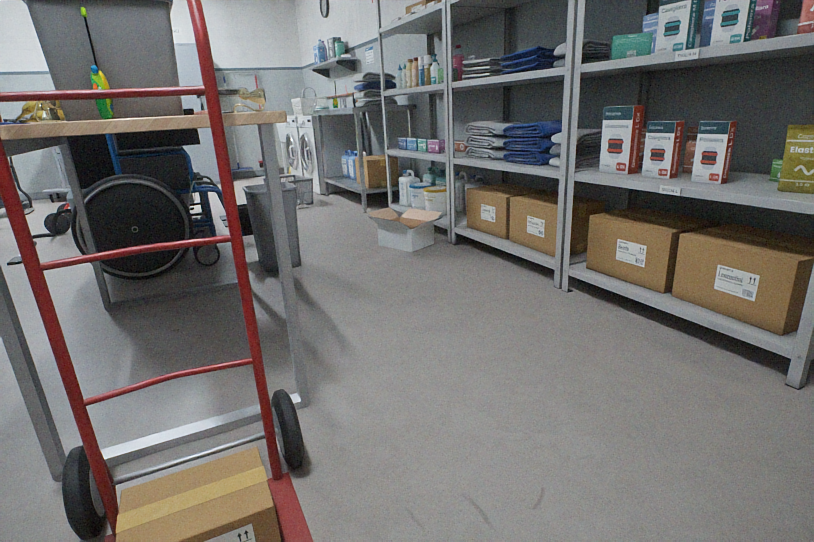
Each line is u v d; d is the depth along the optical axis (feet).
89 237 7.356
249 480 3.309
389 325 6.699
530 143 8.048
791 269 4.816
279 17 22.574
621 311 6.729
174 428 4.715
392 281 8.403
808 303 4.543
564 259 7.399
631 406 4.660
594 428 4.379
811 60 5.393
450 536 3.363
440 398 4.959
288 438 3.784
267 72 22.989
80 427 3.147
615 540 3.263
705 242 5.602
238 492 3.211
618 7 7.438
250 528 3.061
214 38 21.665
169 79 3.905
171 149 8.935
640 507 3.513
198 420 4.820
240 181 22.694
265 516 3.086
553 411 4.651
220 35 21.734
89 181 8.737
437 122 12.978
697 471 3.816
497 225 9.248
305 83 23.620
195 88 2.915
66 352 3.001
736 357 5.410
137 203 8.809
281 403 3.893
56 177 20.529
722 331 5.357
